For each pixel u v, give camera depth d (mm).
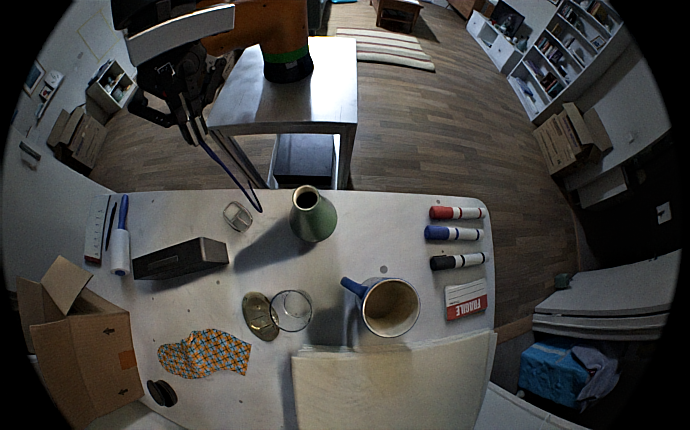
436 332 314
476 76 1629
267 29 307
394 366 265
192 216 349
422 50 1653
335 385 253
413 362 267
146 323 278
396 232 361
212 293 314
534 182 1295
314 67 499
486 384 249
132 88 1451
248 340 297
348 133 495
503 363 899
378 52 1516
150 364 249
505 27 1346
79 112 698
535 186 1285
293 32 340
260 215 357
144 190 1112
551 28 696
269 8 264
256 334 298
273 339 298
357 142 1263
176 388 243
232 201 357
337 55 522
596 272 793
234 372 276
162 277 280
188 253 249
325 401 244
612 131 552
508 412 257
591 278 781
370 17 1865
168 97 134
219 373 271
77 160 874
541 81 1198
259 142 1236
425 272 344
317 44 540
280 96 461
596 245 1183
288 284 328
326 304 323
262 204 363
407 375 260
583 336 470
